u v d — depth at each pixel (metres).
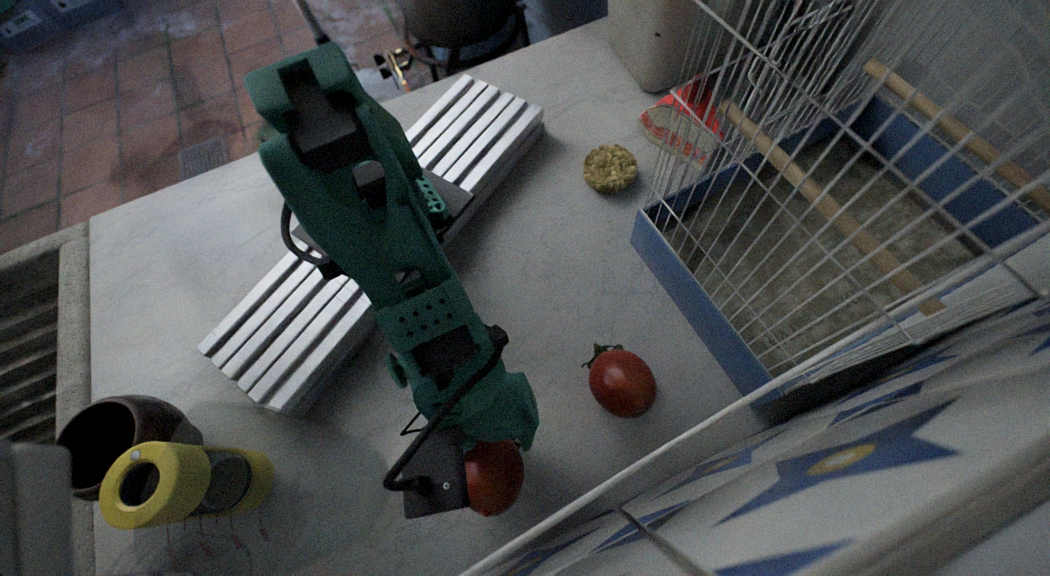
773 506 0.155
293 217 0.536
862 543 0.100
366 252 0.234
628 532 0.238
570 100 0.577
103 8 2.203
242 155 1.750
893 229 0.452
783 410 0.398
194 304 0.497
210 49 2.049
